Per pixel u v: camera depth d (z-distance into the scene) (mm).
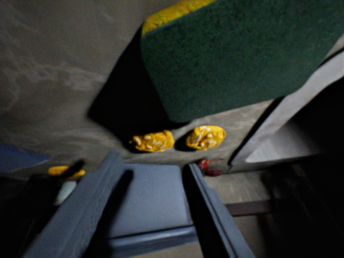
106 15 66
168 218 216
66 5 62
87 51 80
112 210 197
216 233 66
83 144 178
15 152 168
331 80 111
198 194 92
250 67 64
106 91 106
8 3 60
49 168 247
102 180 75
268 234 339
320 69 100
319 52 60
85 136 161
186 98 79
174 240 192
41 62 83
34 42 73
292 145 321
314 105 357
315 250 309
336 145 305
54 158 210
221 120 156
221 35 51
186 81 68
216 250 64
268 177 399
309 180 317
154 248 176
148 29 55
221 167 348
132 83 102
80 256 54
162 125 153
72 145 178
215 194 90
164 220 212
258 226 351
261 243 332
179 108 86
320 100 347
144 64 58
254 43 55
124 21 69
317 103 355
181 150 225
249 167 374
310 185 314
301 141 321
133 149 205
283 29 51
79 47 77
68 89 101
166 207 226
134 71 93
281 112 145
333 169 381
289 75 70
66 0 60
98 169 82
